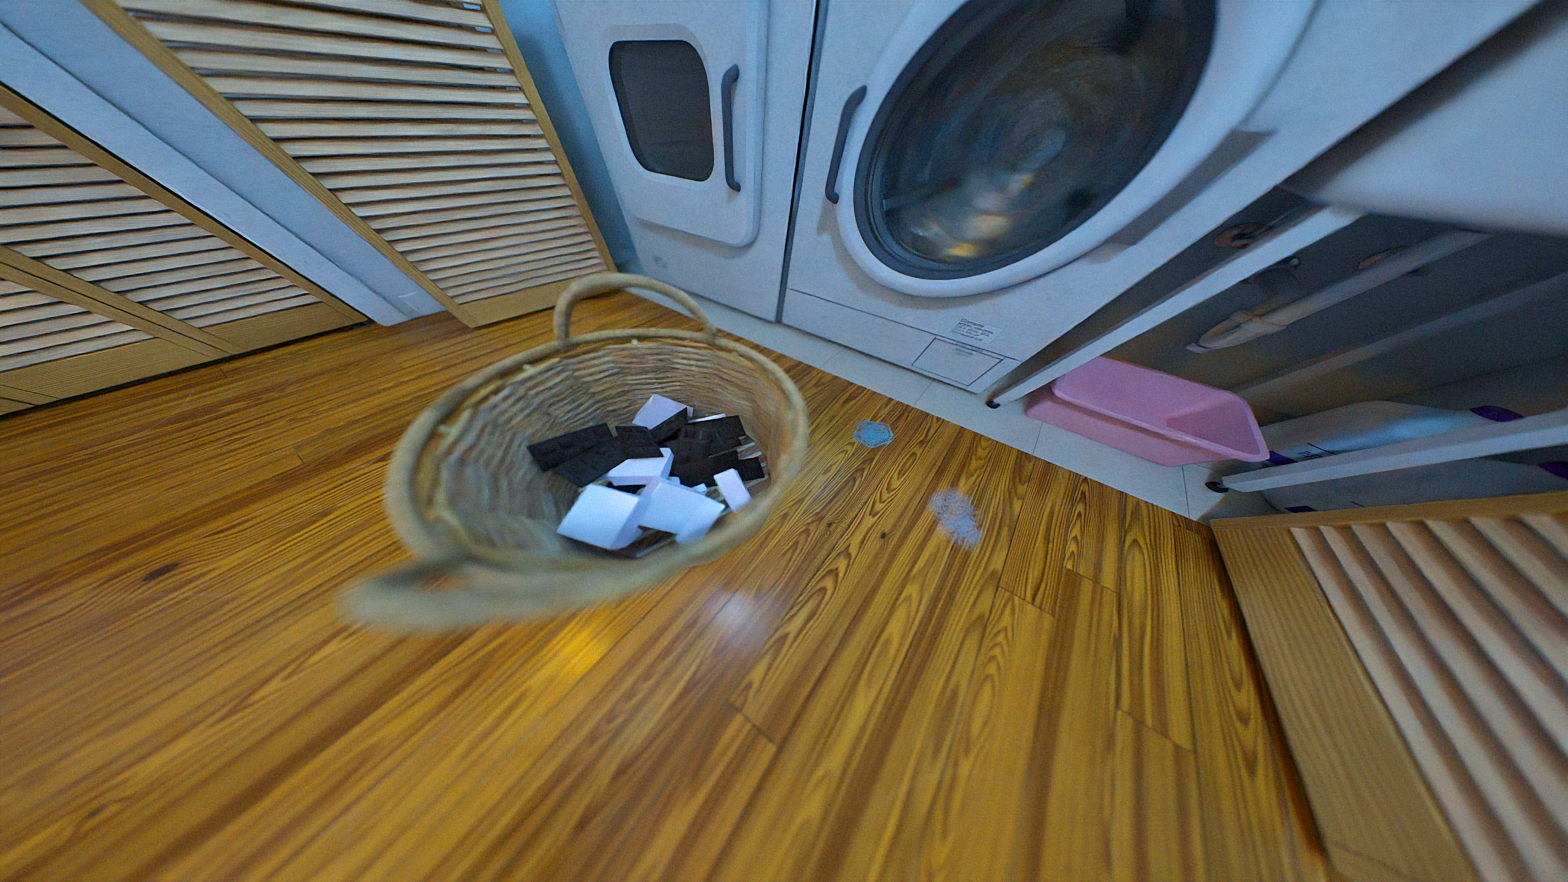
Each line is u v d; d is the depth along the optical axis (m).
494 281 0.851
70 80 0.463
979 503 0.590
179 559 0.461
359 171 0.606
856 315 0.808
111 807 0.306
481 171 0.686
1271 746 0.376
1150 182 0.368
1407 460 0.446
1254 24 0.273
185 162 0.559
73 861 0.285
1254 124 0.326
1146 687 0.409
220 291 0.695
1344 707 0.349
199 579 0.444
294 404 0.682
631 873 0.294
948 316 0.672
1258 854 0.319
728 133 0.551
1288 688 0.387
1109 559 0.526
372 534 0.498
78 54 0.462
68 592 0.426
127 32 0.391
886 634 0.437
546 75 0.817
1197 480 0.652
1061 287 0.524
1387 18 0.261
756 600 0.459
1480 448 0.401
